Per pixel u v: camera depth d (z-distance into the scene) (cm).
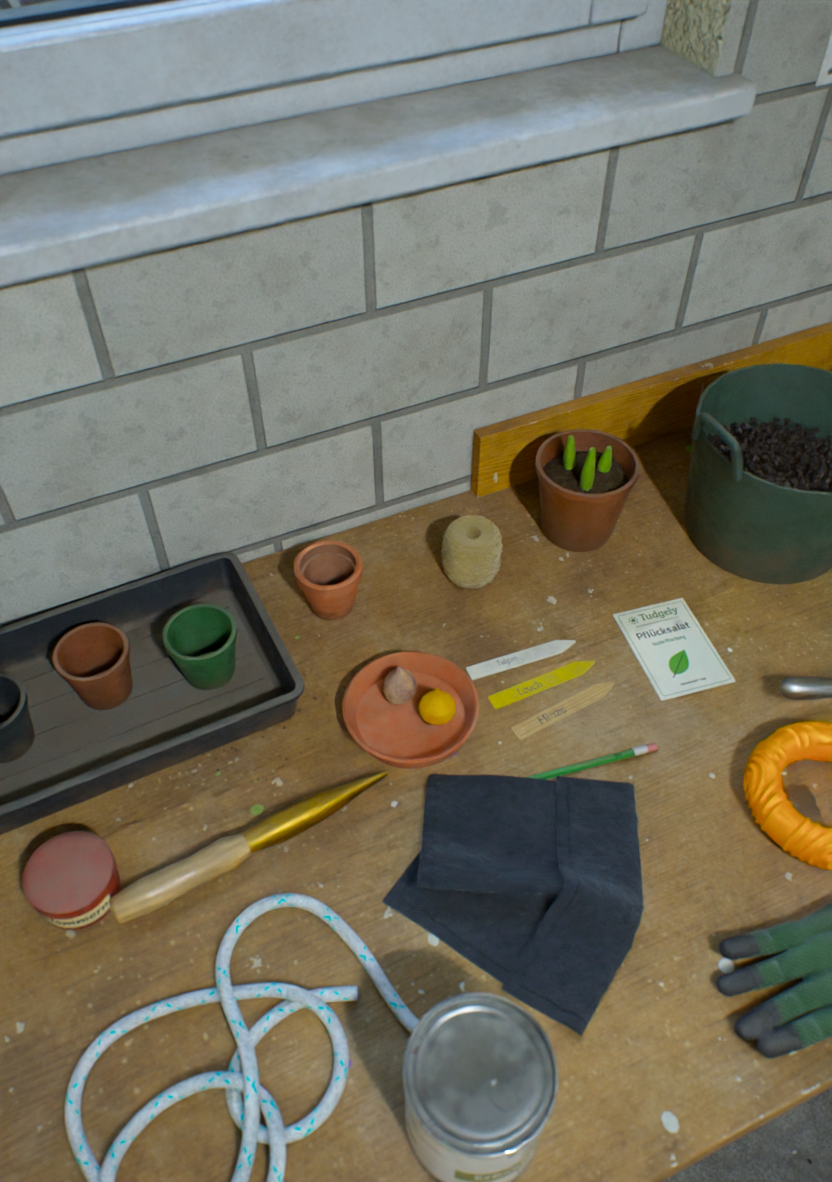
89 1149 70.2
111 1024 76.4
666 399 116.7
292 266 85.7
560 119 84.7
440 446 109.1
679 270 105.5
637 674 98.1
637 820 86.8
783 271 112.5
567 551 109.2
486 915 81.5
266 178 78.1
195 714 94.8
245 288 85.2
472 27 83.9
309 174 78.5
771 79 93.0
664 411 118.1
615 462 107.3
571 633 101.6
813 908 82.1
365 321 93.0
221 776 90.8
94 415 87.8
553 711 95.0
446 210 88.2
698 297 109.7
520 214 91.8
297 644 100.9
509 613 103.4
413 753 91.7
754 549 101.8
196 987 78.2
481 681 97.6
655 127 87.7
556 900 79.9
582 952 79.0
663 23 93.6
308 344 92.1
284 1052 75.0
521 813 87.6
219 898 83.1
